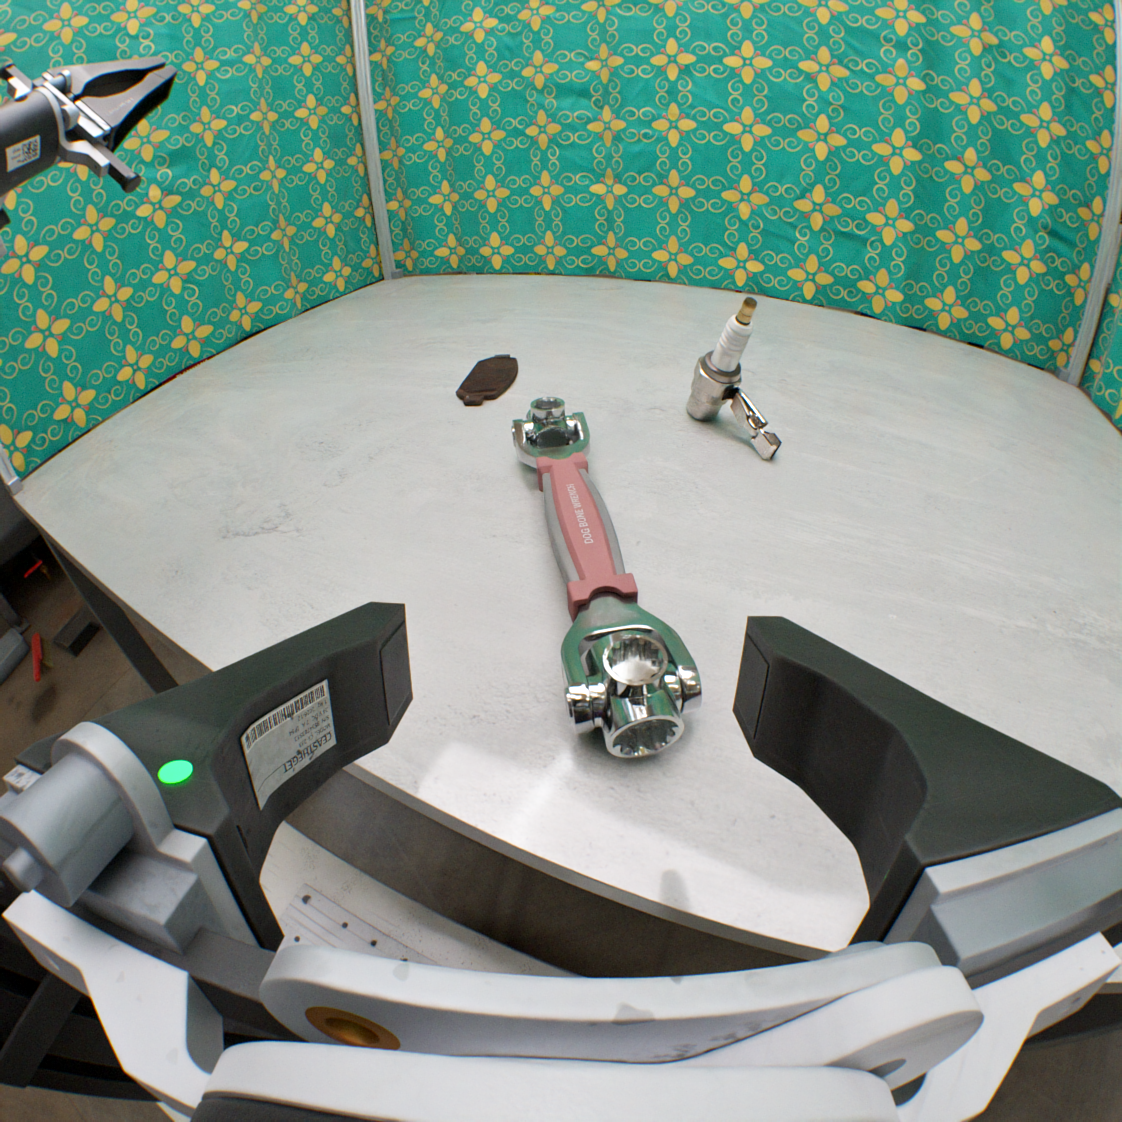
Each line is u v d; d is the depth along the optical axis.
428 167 0.823
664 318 0.625
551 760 0.198
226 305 0.696
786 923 0.143
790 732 0.098
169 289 0.601
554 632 0.248
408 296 0.815
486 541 0.300
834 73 0.473
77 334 0.481
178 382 0.621
